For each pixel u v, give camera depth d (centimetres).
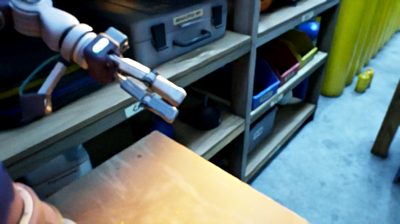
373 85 254.6
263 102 135.1
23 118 60.9
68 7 96.5
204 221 44.2
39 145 57.3
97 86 73.5
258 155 162.5
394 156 180.1
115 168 53.7
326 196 155.3
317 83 196.5
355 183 162.5
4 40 85.7
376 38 271.5
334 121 211.3
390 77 266.6
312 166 174.0
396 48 323.3
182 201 47.4
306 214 146.1
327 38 179.0
